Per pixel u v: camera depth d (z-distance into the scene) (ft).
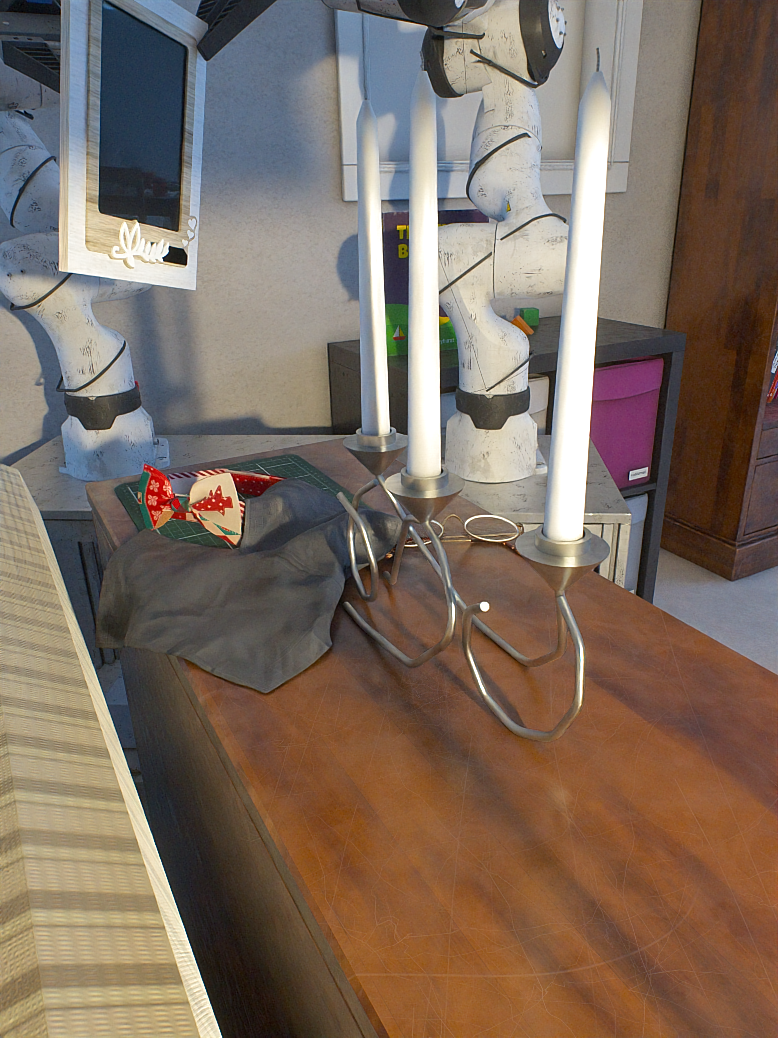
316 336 6.061
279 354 5.966
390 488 1.585
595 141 1.116
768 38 6.224
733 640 6.648
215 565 2.187
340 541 2.158
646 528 6.773
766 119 6.379
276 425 6.154
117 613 2.241
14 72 2.834
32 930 1.153
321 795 1.396
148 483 2.373
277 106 5.351
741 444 7.248
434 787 1.408
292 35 5.244
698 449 7.700
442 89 3.966
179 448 4.775
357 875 1.232
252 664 1.773
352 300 6.104
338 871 1.240
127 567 2.268
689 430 7.749
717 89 6.708
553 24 3.644
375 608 2.010
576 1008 1.026
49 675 1.879
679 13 6.651
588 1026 1.004
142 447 4.340
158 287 5.379
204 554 2.268
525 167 3.813
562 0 6.483
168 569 2.202
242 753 1.504
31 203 3.935
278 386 6.051
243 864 1.622
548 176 6.515
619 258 7.243
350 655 1.811
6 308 4.980
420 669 1.752
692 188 7.134
